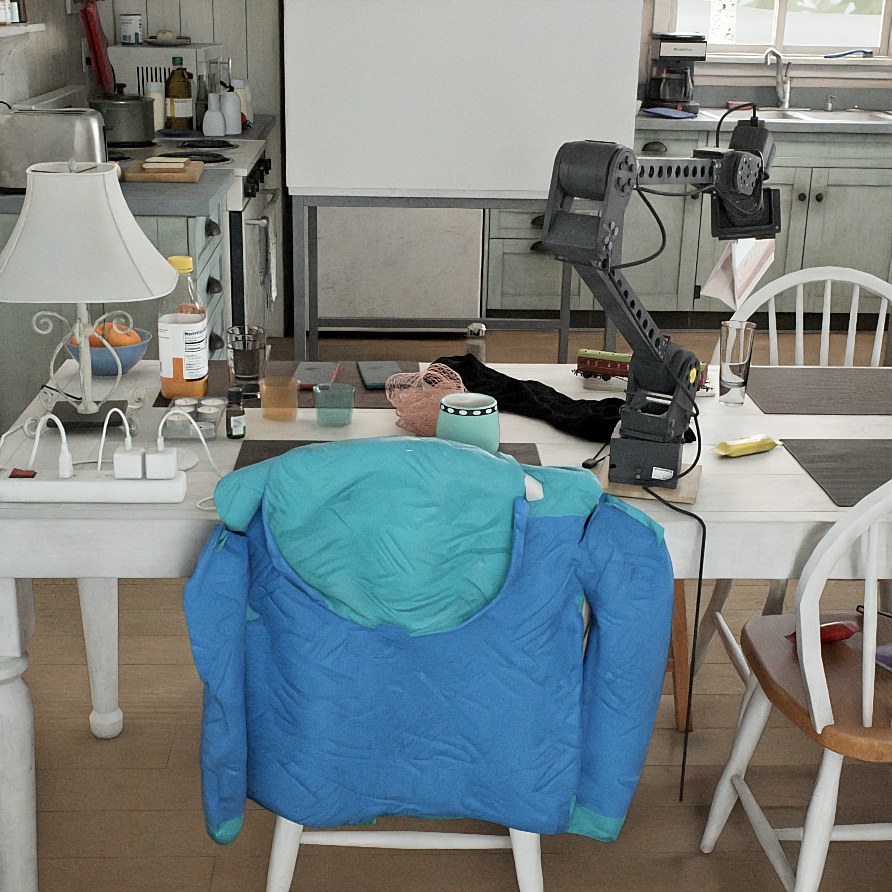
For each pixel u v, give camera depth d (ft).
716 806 7.704
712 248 19.171
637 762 6.015
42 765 8.571
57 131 10.843
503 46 12.863
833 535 5.829
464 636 5.780
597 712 5.957
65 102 13.815
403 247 18.446
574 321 19.637
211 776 5.919
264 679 5.892
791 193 19.000
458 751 6.022
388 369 8.151
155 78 16.176
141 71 16.152
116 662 8.777
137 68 16.141
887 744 6.222
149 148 14.238
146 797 8.262
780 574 6.156
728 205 6.688
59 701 9.328
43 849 7.753
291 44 12.764
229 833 6.170
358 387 7.904
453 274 18.595
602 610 5.710
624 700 5.847
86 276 6.543
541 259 19.137
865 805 8.355
